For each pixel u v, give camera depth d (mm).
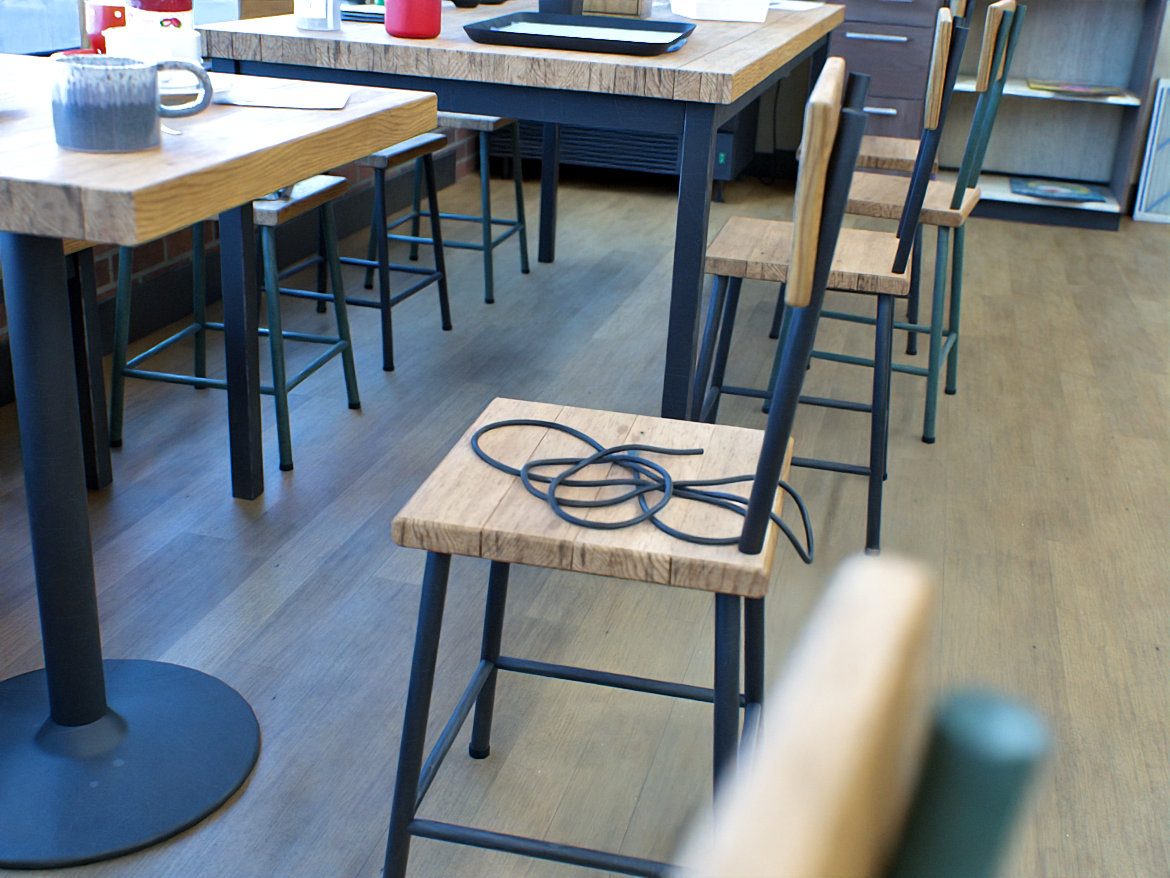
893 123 4649
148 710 1582
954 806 221
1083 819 1531
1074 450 2639
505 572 1454
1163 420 2836
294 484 2274
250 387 2133
